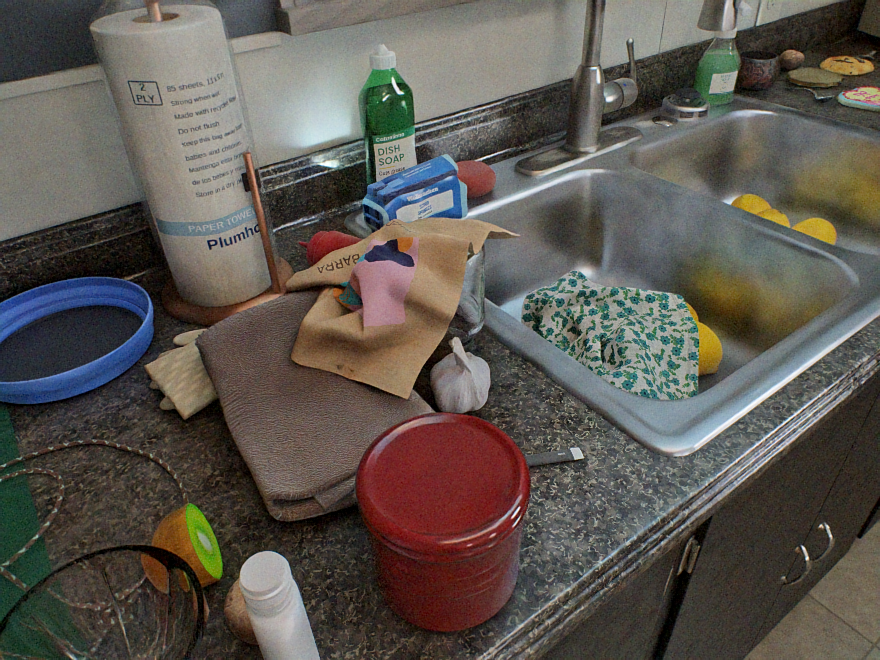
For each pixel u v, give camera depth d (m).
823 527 0.998
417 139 0.941
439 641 0.418
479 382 0.560
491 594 0.405
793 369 0.605
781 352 0.629
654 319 0.857
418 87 0.913
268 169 0.830
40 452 0.558
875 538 1.503
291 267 0.781
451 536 0.360
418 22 0.866
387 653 0.413
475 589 0.391
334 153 0.875
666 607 0.719
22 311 0.706
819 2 1.419
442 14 0.881
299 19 0.738
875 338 0.645
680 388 0.813
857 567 1.446
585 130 0.997
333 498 0.478
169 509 0.509
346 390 0.564
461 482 0.393
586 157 1.012
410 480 0.396
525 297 0.953
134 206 0.754
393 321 0.544
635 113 1.181
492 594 0.406
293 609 0.320
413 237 0.549
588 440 0.551
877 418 0.872
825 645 1.312
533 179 0.963
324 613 0.436
